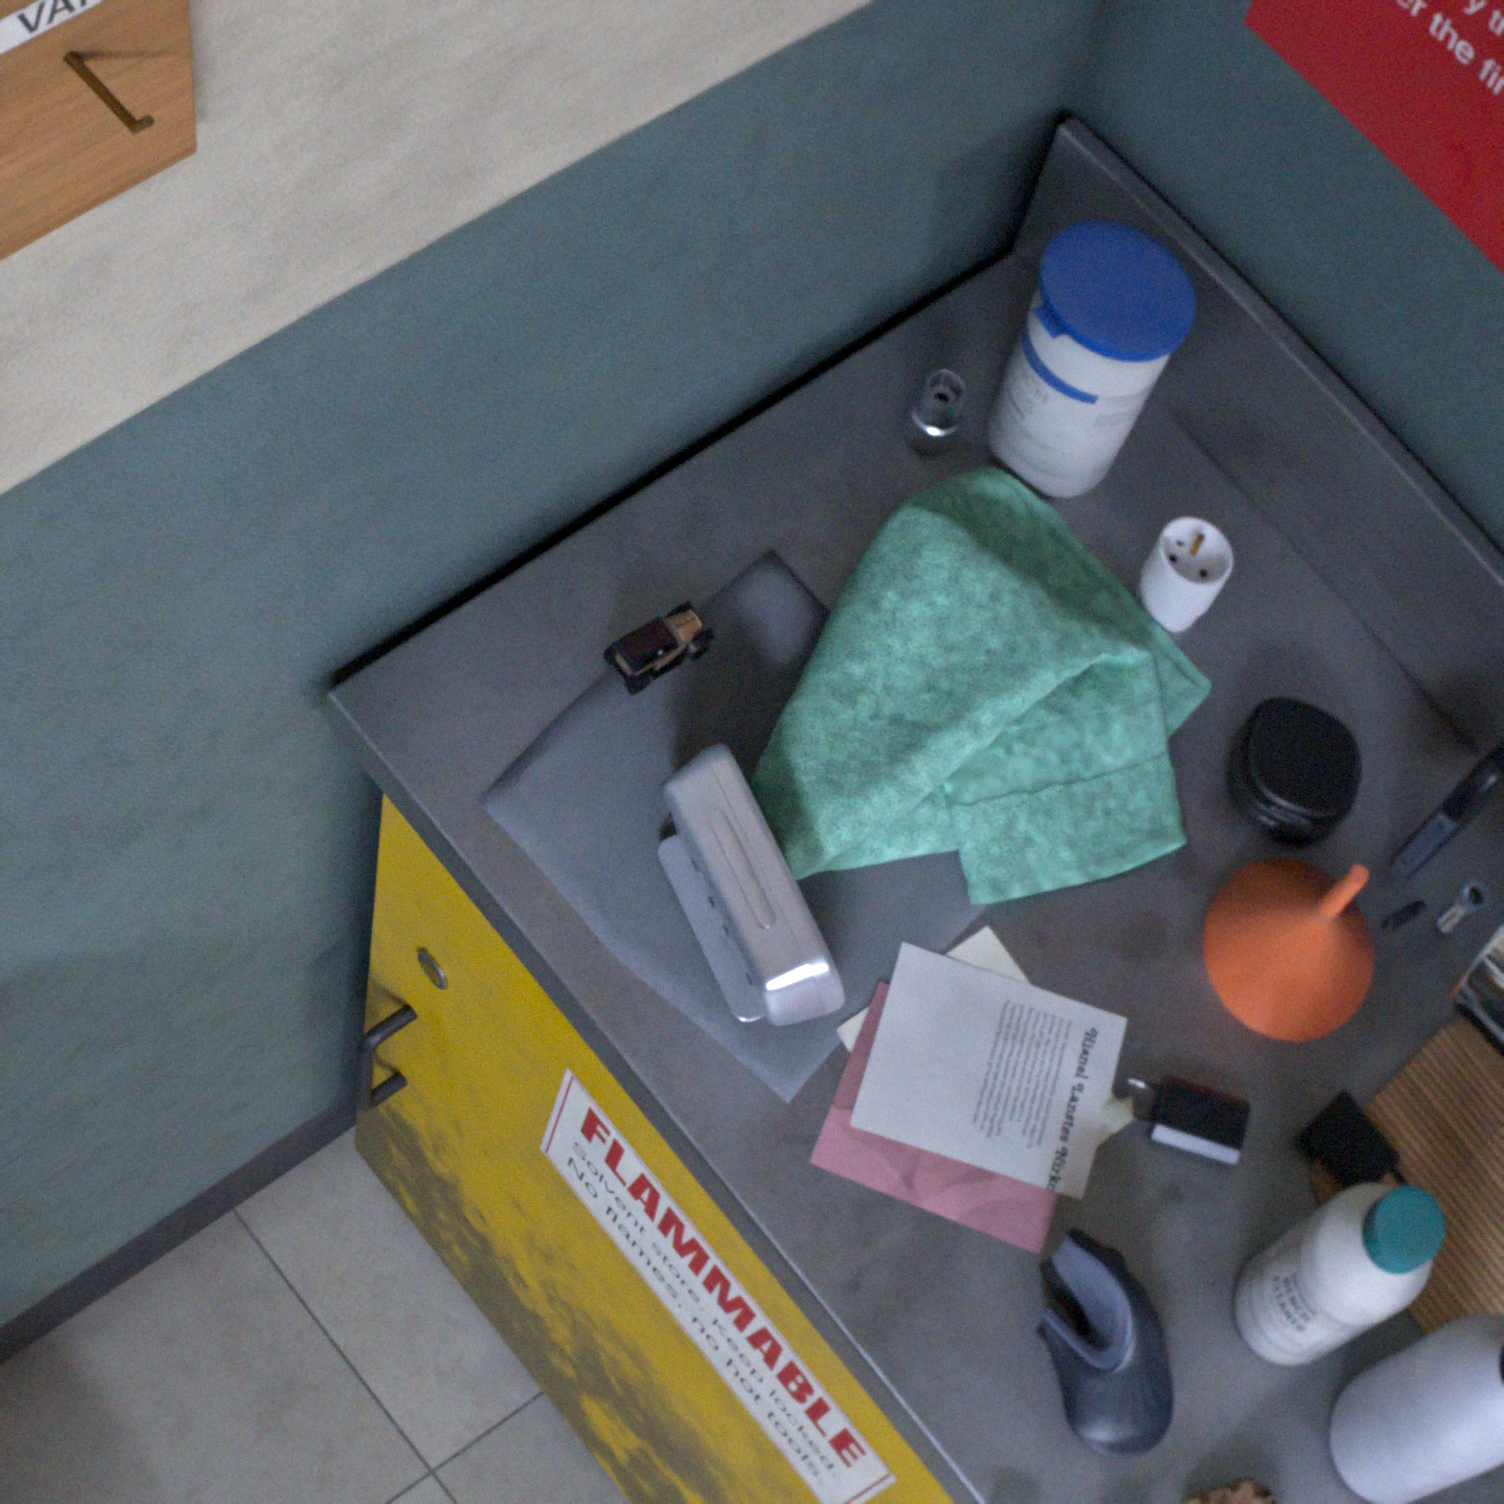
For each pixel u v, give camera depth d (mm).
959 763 1184
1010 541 1267
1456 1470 965
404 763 1234
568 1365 1766
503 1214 1675
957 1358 1096
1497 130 935
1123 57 1216
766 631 1264
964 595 1204
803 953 1098
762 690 1249
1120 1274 1050
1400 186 1082
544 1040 1362
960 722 1180
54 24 701
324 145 877
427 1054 1607
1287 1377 1085
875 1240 1123
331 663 1257
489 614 1271
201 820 1313
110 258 851
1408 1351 1008
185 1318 1989
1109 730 1205
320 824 1432
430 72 880
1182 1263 1113
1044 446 1263
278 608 1166
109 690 1122
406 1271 2005
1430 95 961
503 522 1252
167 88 761
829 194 1182
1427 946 1182
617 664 1245
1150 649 1252
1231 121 1169
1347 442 1199
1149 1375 1052
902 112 1159
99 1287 1966
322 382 1018
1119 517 1297
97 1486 1926
